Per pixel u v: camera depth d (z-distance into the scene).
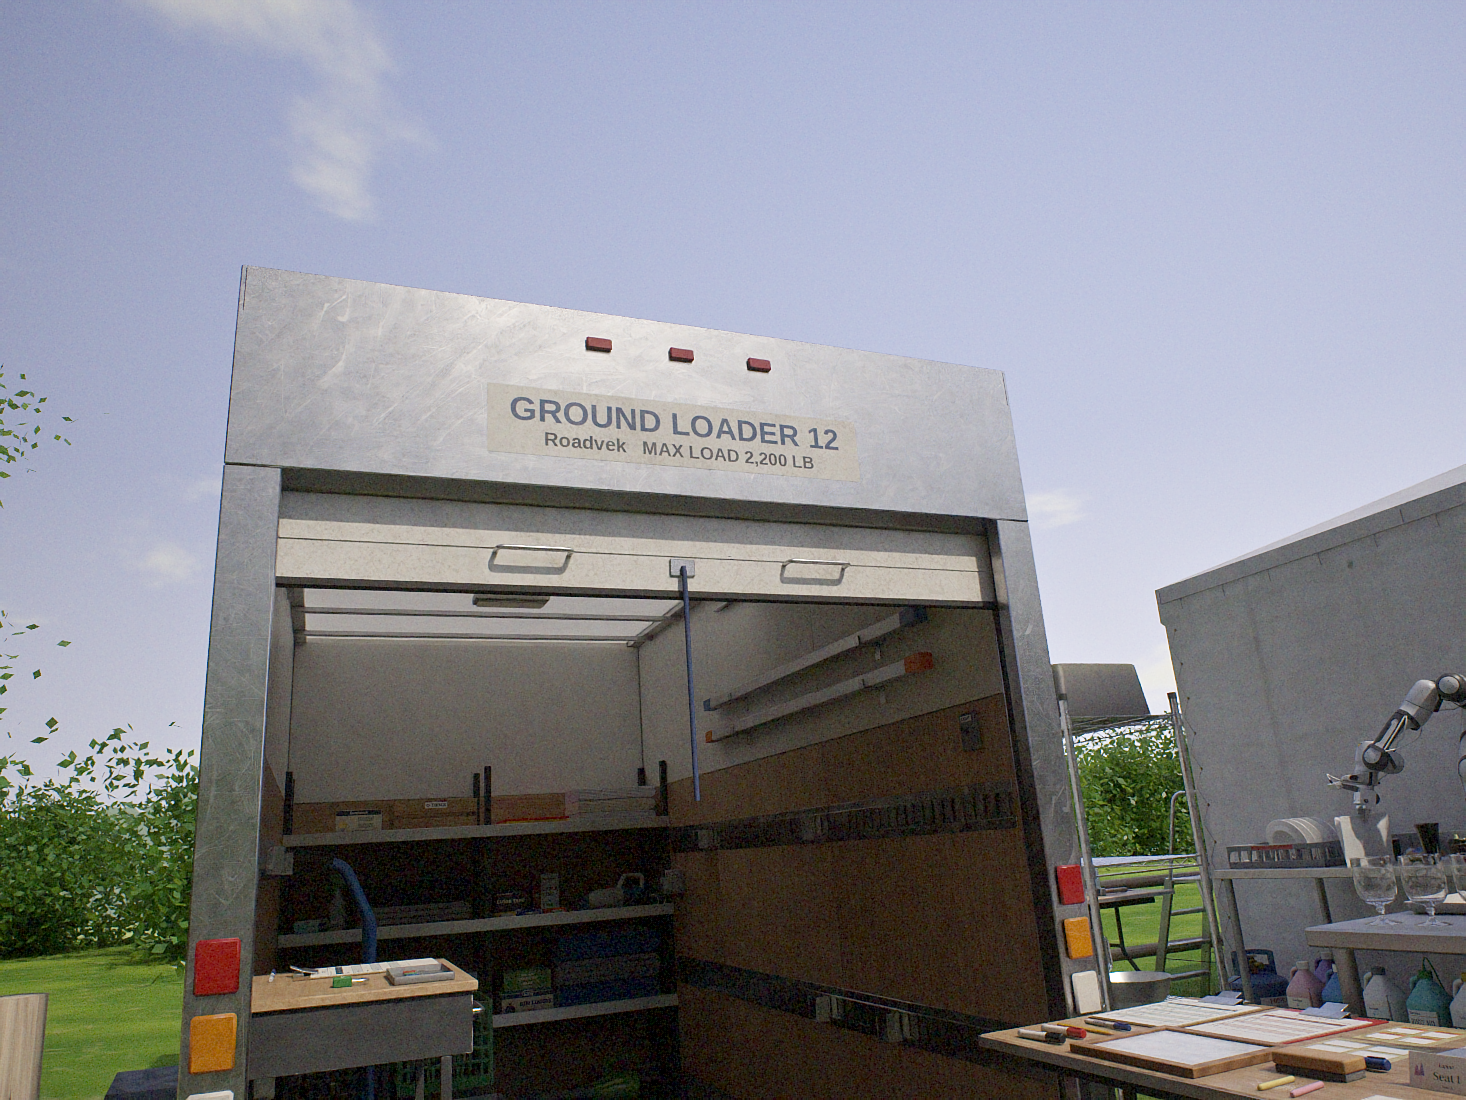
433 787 5.027
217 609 1.810
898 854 3.026
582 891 5.152
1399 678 4.527
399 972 2.137
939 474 2.538
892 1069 2.995
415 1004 1.914
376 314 2.090
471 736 5.170
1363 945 1.994
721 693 4.261
